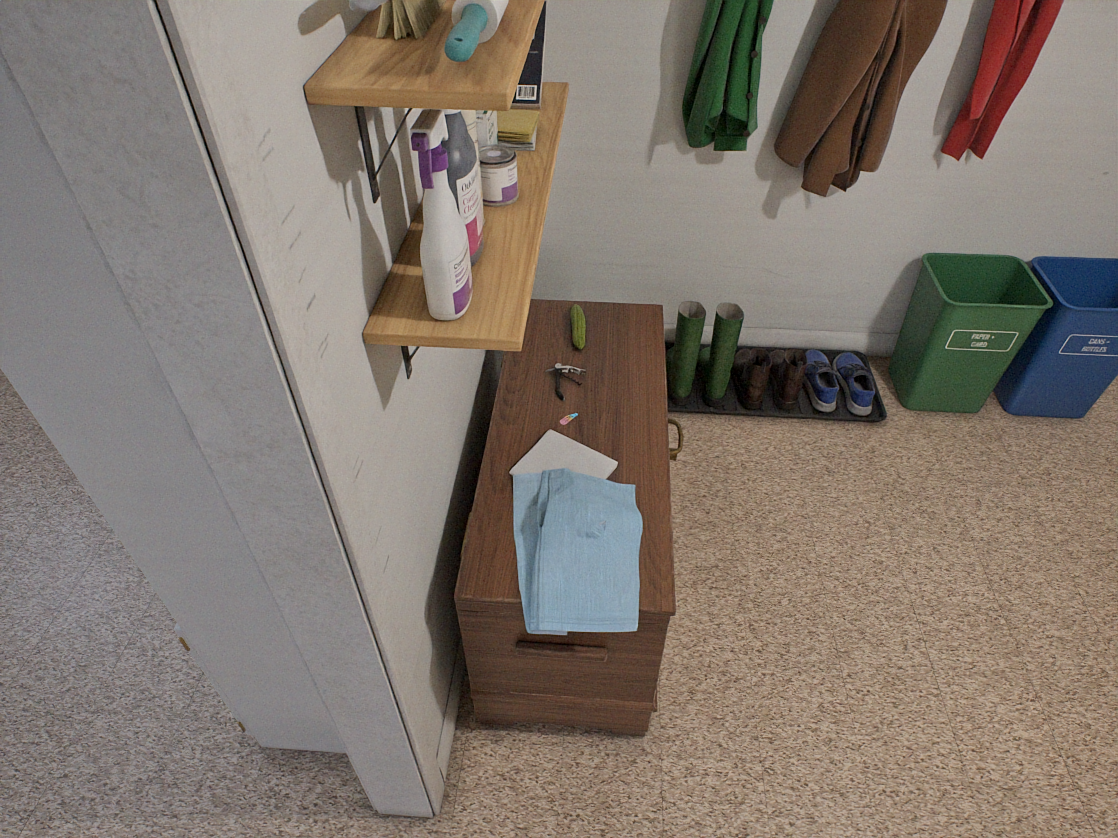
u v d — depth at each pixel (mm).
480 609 1375
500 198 1189
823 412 2524
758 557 2095
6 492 2278
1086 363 2330
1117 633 1925
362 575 976
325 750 1699
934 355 2354
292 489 848
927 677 1836
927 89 2104
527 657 1488
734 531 2161
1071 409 2473
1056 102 2104
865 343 2712
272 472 829
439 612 1549
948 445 2415
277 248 673
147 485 1060
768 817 1604
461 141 954
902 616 1959
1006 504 2235
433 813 1601
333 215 841
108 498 1089
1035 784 1656
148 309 680
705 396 2535
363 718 1272
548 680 1549
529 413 1693
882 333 2687
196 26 530
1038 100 2103
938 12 1896
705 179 2337
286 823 1598
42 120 561
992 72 1943
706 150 2272
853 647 1893
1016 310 2207
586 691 1570
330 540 912
